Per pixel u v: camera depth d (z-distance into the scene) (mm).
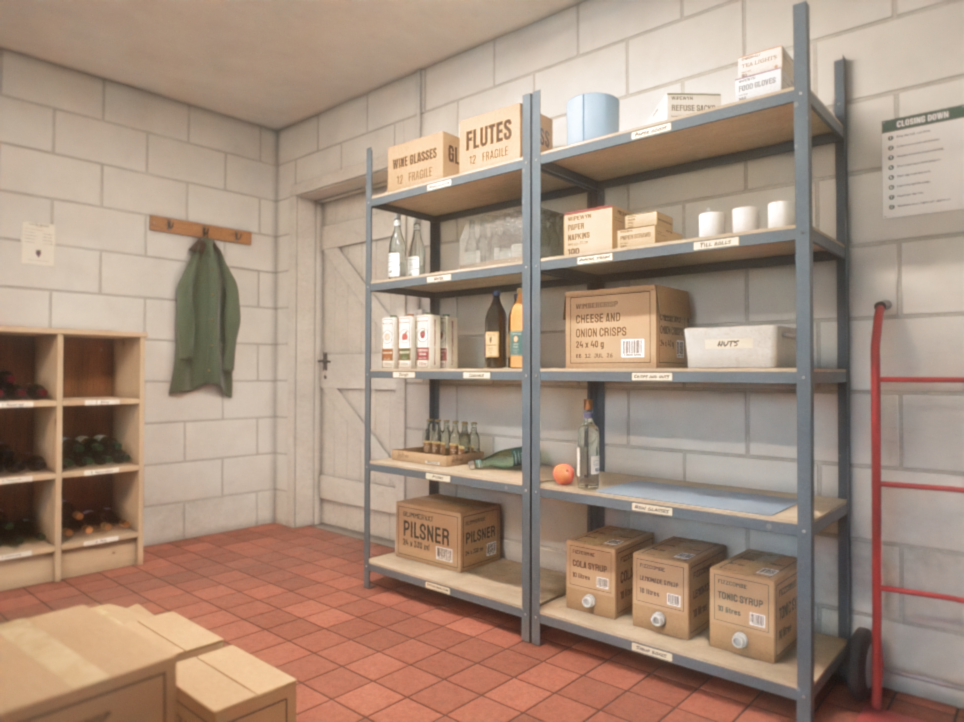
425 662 2152
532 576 2305
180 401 3722
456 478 2552
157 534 3617
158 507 3623
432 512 2824
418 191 2717
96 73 3374
